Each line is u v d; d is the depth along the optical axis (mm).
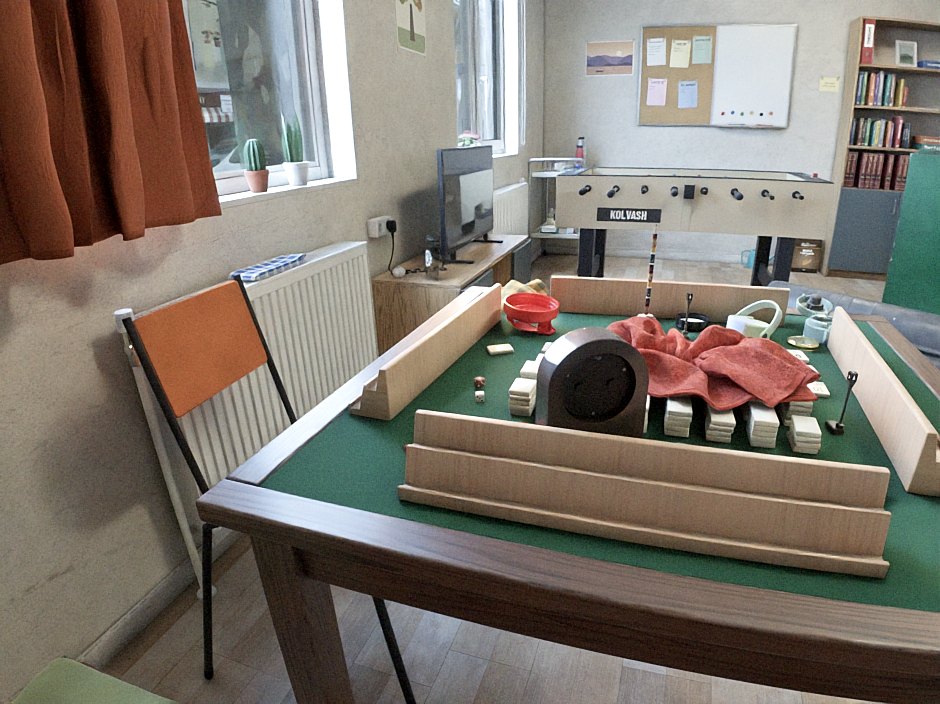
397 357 695
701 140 4431
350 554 485
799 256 4323
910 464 510
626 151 4660
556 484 499
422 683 1137
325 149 2013
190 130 1165
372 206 2150
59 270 1009
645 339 748
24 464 974
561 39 4482
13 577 956
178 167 1077
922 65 3482
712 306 995
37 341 982
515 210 3712
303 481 570
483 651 1211
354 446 633
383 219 2160
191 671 1154
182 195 1095
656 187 2844
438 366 803
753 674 447
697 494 462
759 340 691
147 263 1210
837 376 770
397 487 556
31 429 984
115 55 865
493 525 498
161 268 1249
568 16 4393
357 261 1849
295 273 1531
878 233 3960
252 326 1184
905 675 398
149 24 963
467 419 538
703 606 397
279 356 1509
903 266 2625
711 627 387
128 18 936
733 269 4486
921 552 432
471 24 3250
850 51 3740
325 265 1665
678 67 4265
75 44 891
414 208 2512
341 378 1821
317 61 1895
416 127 2441
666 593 412
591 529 478
